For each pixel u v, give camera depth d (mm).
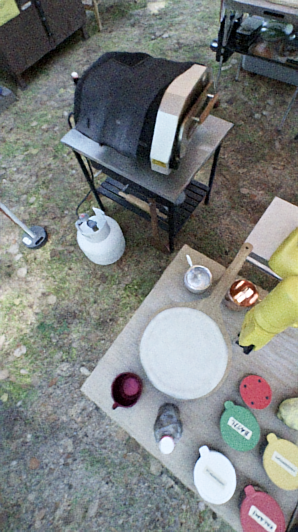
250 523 566
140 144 1061
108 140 1134
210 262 883
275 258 505
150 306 839
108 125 1093
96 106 1069
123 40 3014
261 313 518
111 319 1693
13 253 1960
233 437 632
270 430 677
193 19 3071
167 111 945
